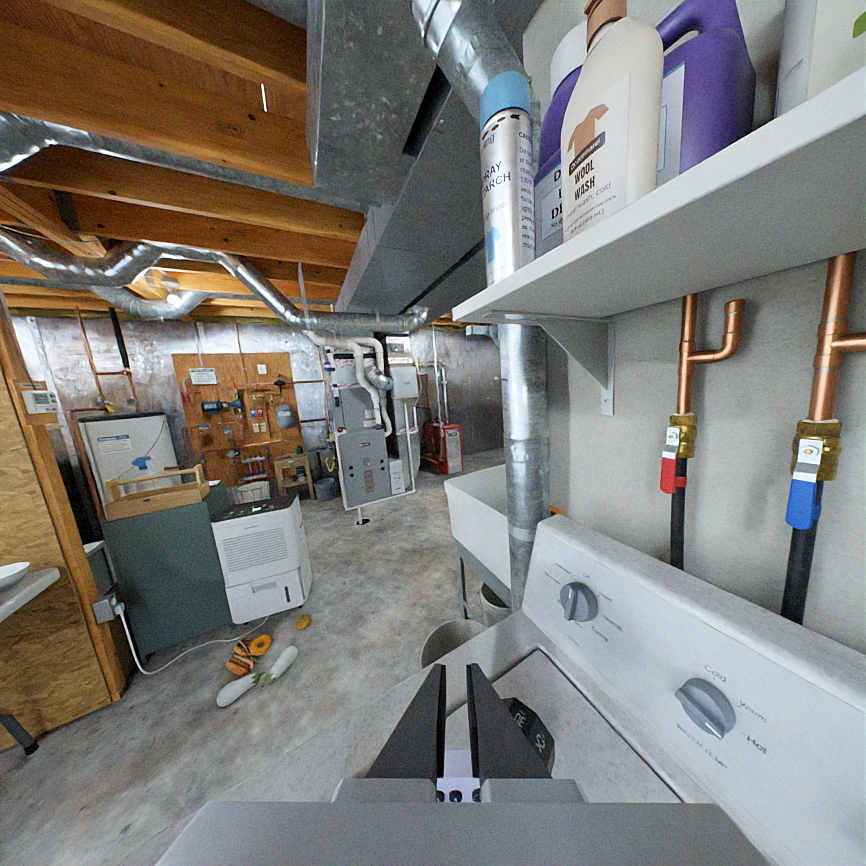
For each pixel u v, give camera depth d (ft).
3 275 5.867
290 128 3.796
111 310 8.127
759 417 1.148
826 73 0.590
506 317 1.268
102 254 5.343
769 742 0.809
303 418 11.954
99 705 3.977
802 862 0.734
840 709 0.721
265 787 1.002
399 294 6.862
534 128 1.598
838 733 0.718
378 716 1.193
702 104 0.780
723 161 0.469
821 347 0.920
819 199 0.538
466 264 5.431
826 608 1.063
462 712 1.183
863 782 0.679
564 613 1.314
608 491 1.796
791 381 1.060
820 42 0.593
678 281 0.986
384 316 7.698
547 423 1.927
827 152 0.415
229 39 2.467
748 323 1.138
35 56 2.738
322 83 2.134
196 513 4.790
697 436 1.342
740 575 1.273
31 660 3.615
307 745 1.113
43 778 3.287
